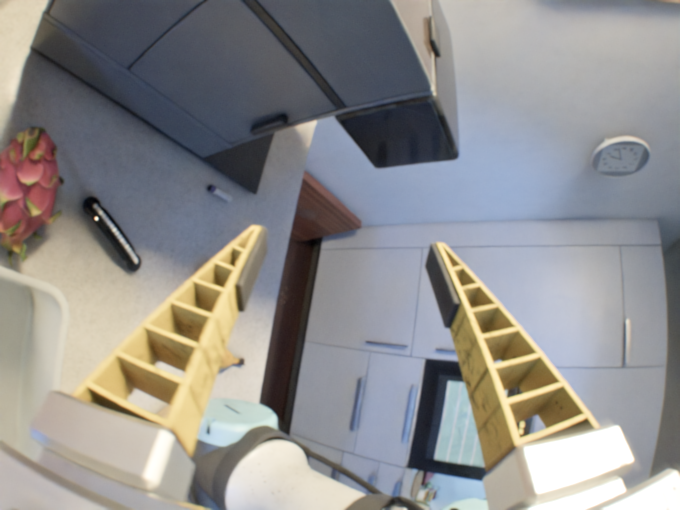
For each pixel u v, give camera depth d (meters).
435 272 0.102
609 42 0.491
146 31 0.205
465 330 0.078
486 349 0.068
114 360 0.055
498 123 0.927
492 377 0.060
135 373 0.057
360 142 0.346
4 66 0.177
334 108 0.297
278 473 0.206
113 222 0.307
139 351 0.063
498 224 1.592
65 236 0.273
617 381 1.041
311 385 1.850
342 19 0.194
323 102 0.290
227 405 0.287
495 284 1.511
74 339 0.278
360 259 1.959
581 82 0.649
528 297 1.404
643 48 0.448
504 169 1.163
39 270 0.246
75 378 0.272
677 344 1.144
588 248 1.300
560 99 0.739
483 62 0.712
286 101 0.295
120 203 0.334
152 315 0.067
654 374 0.940
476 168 1.205
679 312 1.167
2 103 0.187
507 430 0.050
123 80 0.266
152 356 0.067
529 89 0.749
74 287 0.283
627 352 1.034
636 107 0.631
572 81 0.660
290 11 0.191
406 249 1.826
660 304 1.014
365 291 1.874
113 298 0.326
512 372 0.066
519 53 0.644
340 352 1.828
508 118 0.891
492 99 0.834
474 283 0.092
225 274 0.088
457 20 0.608
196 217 0.436
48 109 0.238
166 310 0.071
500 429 0.053
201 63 0.248
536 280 1.406
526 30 0.569
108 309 0.319
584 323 1.217
